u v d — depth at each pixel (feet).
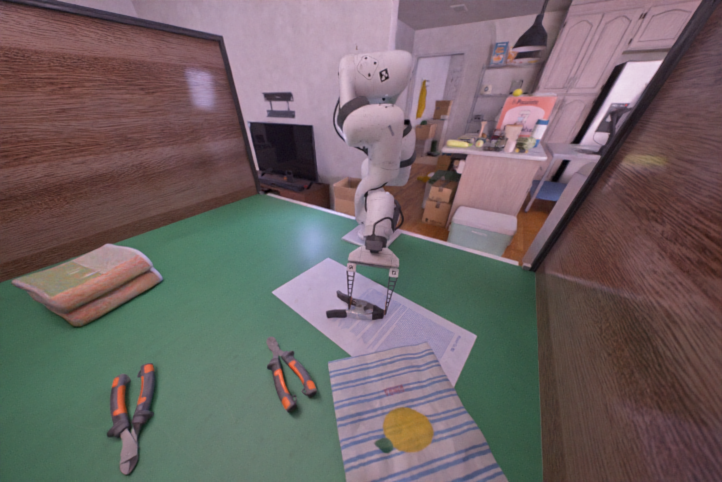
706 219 0.841
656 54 10.358
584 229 1.759
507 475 1.148
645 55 10.516
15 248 2.367
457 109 15.205
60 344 1.763
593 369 1.096
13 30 1.976
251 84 8.336
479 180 7.527
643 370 0.849
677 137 1.159
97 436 1.280
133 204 3.039
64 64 2.243
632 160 1.482
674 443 0.669
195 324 1.920
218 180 3.864
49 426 1.319
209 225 3.439
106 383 1.520
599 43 9.850
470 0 9.947
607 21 9.471
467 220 6.863
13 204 2.268
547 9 10.928
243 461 1.192
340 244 2.987
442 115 21.116
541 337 1.752
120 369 1.599
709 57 1.160
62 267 2.032
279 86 7.777
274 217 3.675
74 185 2.557
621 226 1.321
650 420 0.757
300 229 3.333
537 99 8.265
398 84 1.645
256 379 1.542
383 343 1.769
